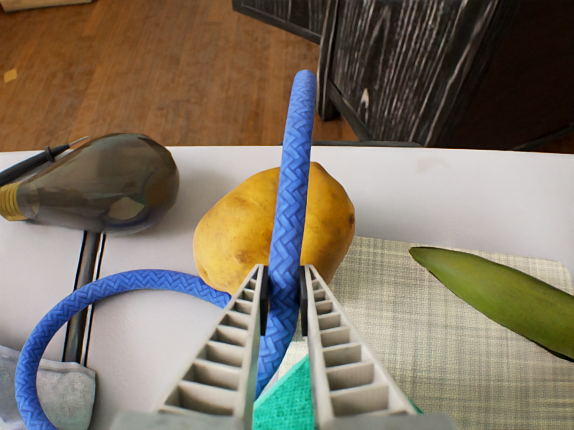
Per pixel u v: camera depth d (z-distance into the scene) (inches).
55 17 60.21
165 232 11.42
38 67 54.92
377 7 31.85
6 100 52.11
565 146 50.24
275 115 50.93
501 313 9.52
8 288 10.53
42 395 8.79
